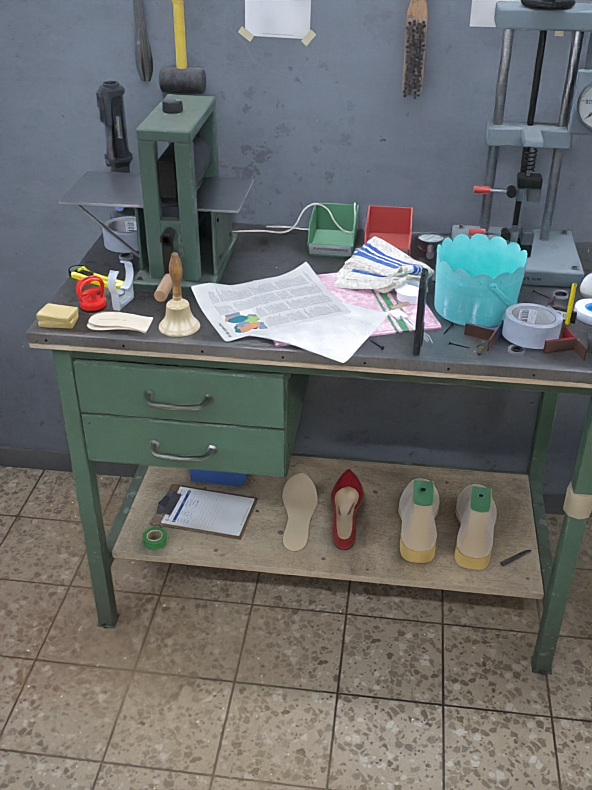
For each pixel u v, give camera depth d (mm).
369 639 2264
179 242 1884
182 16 1993
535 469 2471
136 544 2246
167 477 2468
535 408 2481
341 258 2075
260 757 1984
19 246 2413
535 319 1794
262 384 1818
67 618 2319
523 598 2382
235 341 1757
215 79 2100
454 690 2136
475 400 2492
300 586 2416
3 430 2776
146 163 1797
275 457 1917
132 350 1777
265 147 2174
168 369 1831
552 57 1978
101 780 1938
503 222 2200
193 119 1811
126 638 2263
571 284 1944
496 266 1900
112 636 2270
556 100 2026
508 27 1799
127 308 1869
